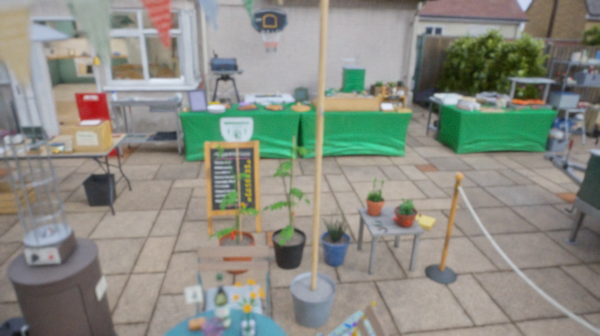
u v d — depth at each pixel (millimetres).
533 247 3741
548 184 5270
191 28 7357
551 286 3172
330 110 5955
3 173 5210
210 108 5600
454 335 2655
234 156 3812
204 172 5414
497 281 3231
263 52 7990
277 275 3260
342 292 3071
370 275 3285
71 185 4891
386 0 7801
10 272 1982
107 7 1034
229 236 3377
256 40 7883
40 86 6381
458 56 9513
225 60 7062
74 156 3844
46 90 6558
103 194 4297
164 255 3492
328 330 2684
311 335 2637
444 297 3031
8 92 6545
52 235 2082
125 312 2794
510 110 6373
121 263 3357
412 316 2827
